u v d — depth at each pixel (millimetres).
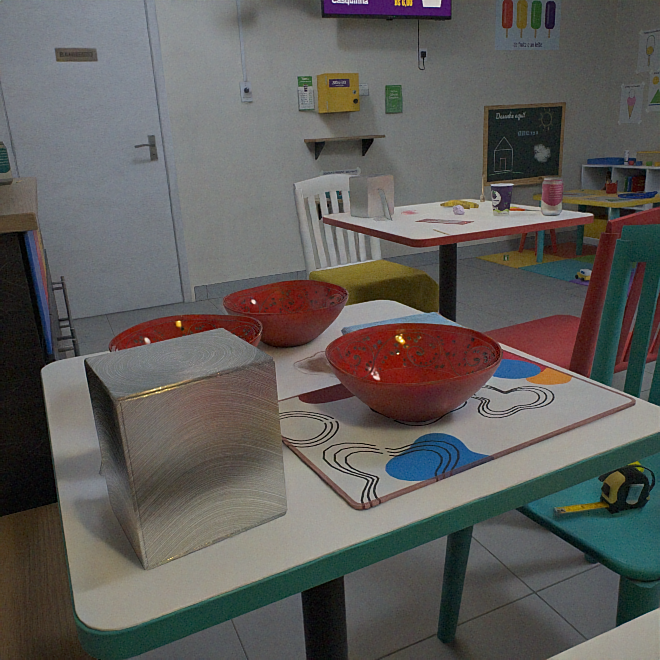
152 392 442
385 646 1318
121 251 3892
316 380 817
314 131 4206
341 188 2955
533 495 573
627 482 1000
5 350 1074
